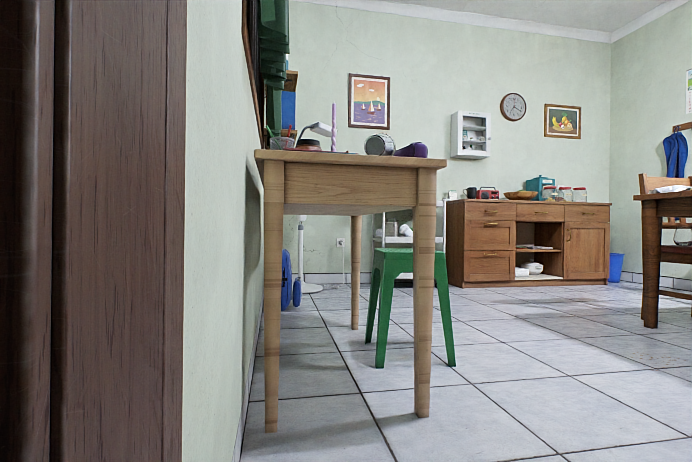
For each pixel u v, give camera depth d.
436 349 1.629
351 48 3.513
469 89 3.762
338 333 1.856
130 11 0.164
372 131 3.556
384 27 3.578
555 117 3.958
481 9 3.625
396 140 3.606
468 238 3.284
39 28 0.106
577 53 4.022
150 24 0.190
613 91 4.073
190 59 0.313
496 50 3.823
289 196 0.967
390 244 3.595
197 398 0.359
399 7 3.567
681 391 1.228
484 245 3.316
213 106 0.431
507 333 1.893
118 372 0.155
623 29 3.916
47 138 0.110
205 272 0.393
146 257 0.188
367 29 3.544
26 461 0.104
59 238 0.115
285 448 0.887
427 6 3.586
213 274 0.445
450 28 3.718
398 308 2.453
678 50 3.419
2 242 0.102
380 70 3.571
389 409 1.084
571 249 3.510
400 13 3.600
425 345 1.035
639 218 3.766
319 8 3.450
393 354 1.556
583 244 3.537
